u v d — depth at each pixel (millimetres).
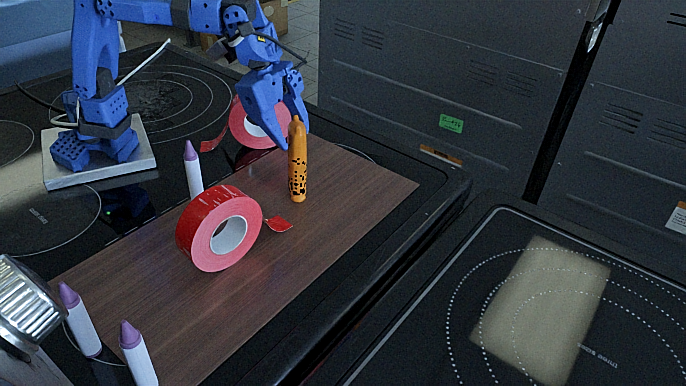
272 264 533
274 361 440
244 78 527
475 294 517
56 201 604
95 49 527
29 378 233
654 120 1013
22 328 248
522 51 1122
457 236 587
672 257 1127
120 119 609
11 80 1073
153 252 539
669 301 523
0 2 996
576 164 1162
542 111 1159
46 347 442
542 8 1052
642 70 984
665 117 998
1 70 1049
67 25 1121
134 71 900
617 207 1151
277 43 515
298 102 570
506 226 608
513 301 512
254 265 531
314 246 559
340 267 539
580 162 1154
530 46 1106
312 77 3042
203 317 473
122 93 600
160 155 695
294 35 3608
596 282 540
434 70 1290
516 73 1155
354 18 1371
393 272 557
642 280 546
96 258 527
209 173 666
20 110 776
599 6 989
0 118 753
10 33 1034
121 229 570
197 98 838
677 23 913
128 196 618
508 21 1110
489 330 481
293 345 455
